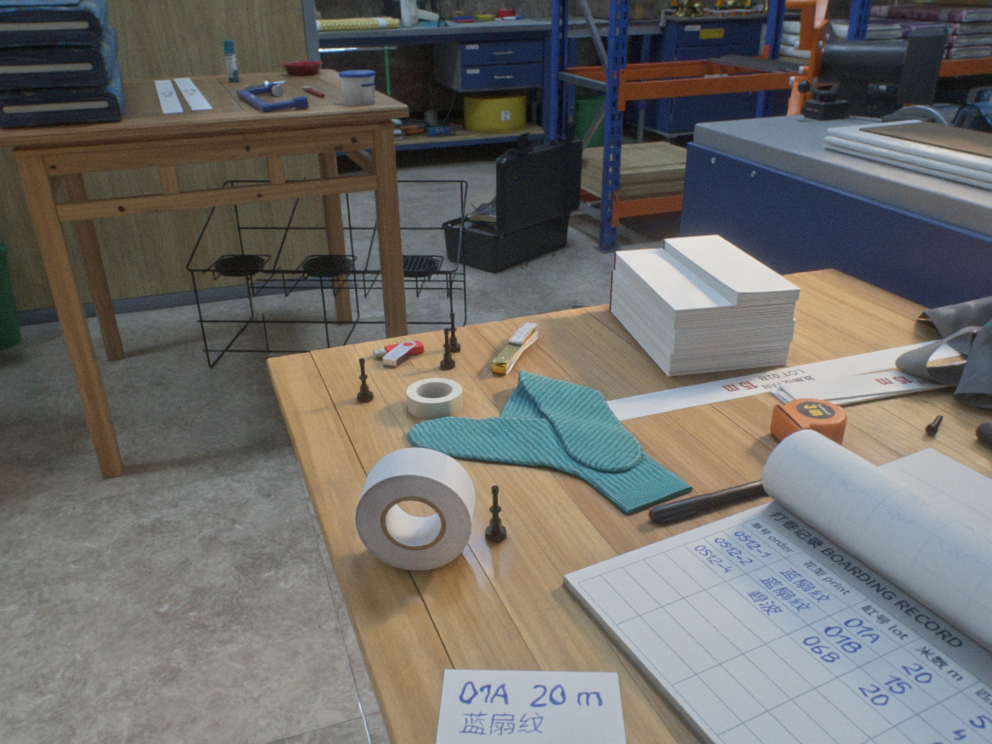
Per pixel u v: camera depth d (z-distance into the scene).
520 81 4.820
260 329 2.725
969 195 1.048
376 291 3.030
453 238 3.252
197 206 1.764
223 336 2.678
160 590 1.585
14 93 1.578
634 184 3.361
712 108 5.116
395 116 1.806
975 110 1.592
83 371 1.817
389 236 1.943
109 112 1.642
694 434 0.765
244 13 2.611
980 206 1.011
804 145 1.348
